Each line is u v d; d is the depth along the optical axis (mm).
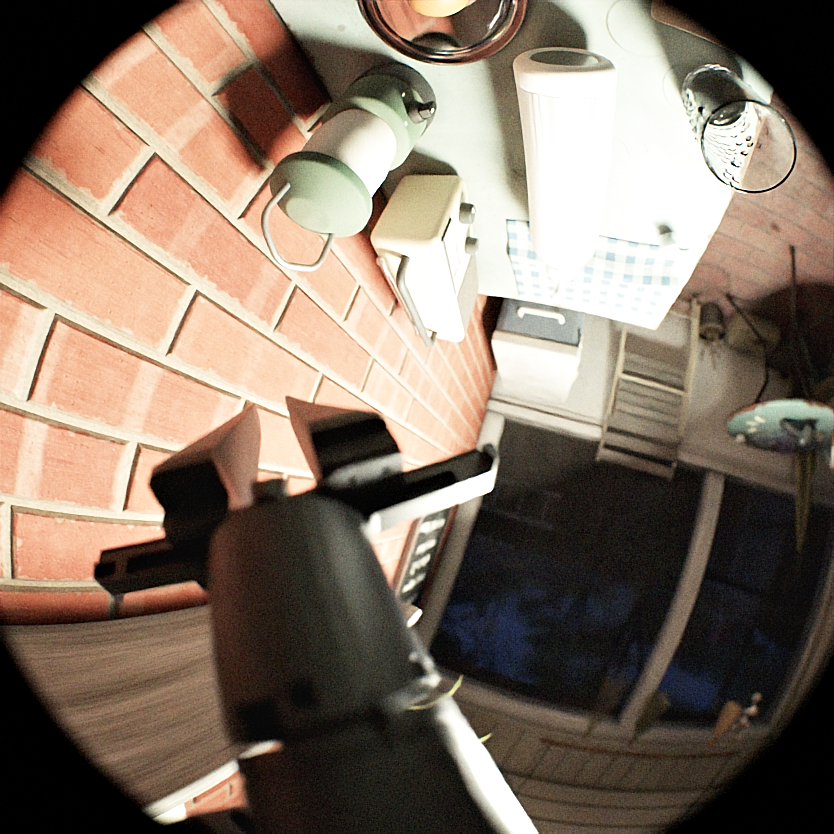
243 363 287
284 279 305
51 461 123
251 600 57
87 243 116
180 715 122
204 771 88
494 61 172
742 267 859
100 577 70
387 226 320
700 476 1205
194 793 71
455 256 363
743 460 1098
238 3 91
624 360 1433
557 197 239
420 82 202
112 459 174
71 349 128
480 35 143
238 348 276
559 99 144
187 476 87
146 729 91
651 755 600
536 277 480
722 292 1059
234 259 241
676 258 306
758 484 1041
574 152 185
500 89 201
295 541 71
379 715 50
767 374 824
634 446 1282
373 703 51
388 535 767
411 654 60
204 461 88
